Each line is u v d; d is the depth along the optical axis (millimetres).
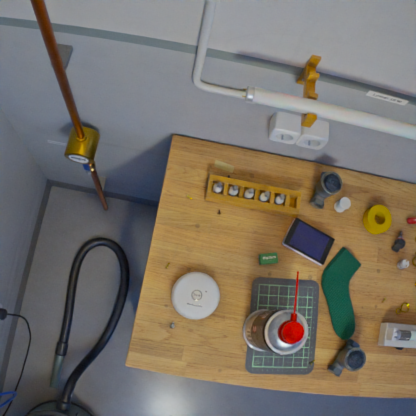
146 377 1811
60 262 1966
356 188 1177
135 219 2026
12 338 1834
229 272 1110
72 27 849
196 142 1217
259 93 746
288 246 1117
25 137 1515
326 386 1014
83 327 1878
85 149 1247
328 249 1104
